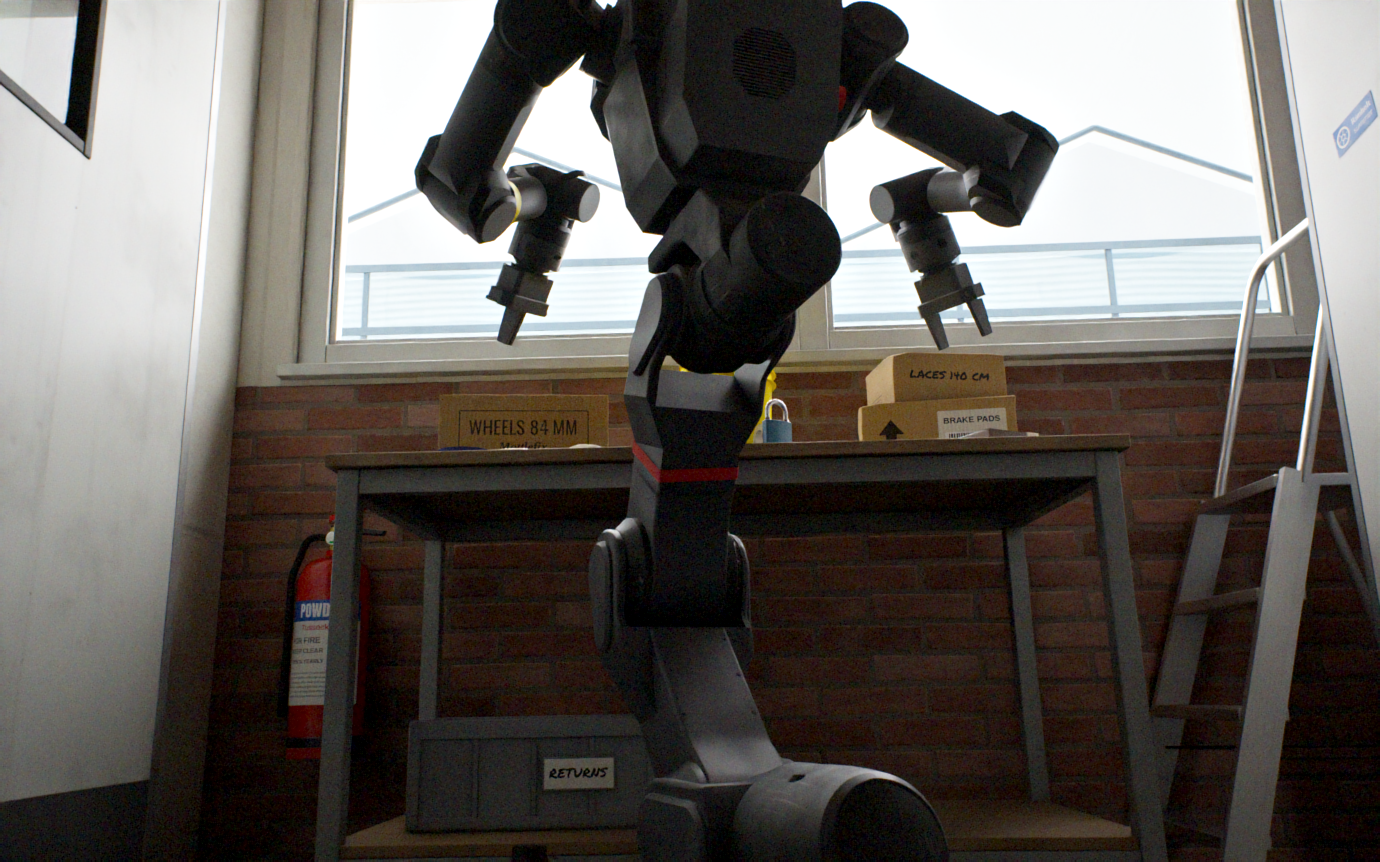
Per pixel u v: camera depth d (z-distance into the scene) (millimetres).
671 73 1258
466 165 1424
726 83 1236
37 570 1603
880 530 2195
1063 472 1670
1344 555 2159
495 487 1693
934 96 1482
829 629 2258
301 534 2342
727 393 1396
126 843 1823
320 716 2082
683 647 1322
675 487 1347
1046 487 1927
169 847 2085
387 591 2307
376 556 2323
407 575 2314
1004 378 2045
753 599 2278
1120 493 1657
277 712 2138
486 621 2282
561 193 1709
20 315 1580
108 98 1830
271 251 2498
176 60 2070
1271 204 2493
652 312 1289
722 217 1179
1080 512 2299
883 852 889
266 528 2346
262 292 2472
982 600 2261
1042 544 2284
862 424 1995
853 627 2257
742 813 1015
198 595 2221
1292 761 2170
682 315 1259
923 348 2355
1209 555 2184
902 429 1981
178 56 2078
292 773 2225
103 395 1787
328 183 2564
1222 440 2238
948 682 2228
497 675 2257
